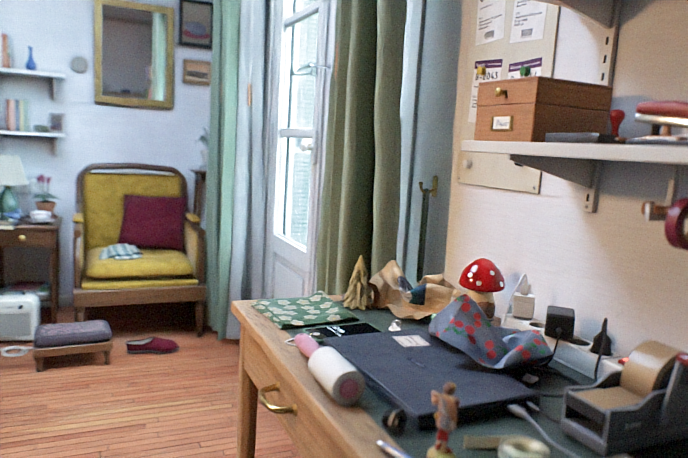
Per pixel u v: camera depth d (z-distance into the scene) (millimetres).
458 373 898
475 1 1404
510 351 924
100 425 2182
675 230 718
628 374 779
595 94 959
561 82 924
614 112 916
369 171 1507
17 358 2760
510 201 1300
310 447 897
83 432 2124
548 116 923
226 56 2908
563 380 955
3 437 2057
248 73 3038
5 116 3328
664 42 951
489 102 1007
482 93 1024
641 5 990
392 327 1159
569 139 854
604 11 1023
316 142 2347
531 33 1227
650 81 975
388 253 1462
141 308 3666
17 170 3194
